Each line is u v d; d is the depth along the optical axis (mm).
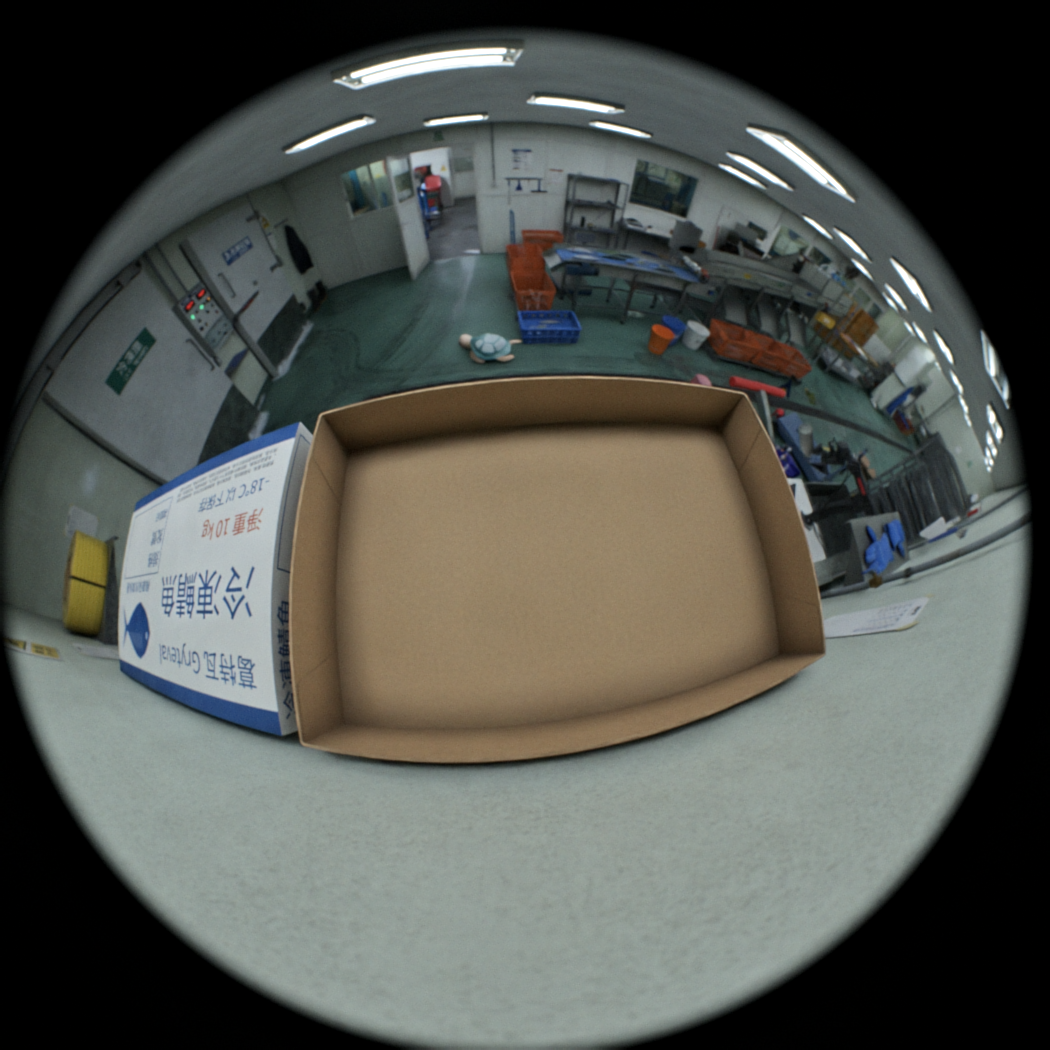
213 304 1206
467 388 292
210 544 251
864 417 2707
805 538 236
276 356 2487
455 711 269
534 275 2578
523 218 2839
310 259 2412
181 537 255
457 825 125
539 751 192
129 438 779
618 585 306
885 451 2499
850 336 2889
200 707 190
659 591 303
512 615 298
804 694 175
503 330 2672
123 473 814
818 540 1115
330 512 308
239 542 251
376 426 326
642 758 186
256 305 1839
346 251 2818
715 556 313
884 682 96
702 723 217
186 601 229
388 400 289
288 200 1382
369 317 2894
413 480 343
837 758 70
